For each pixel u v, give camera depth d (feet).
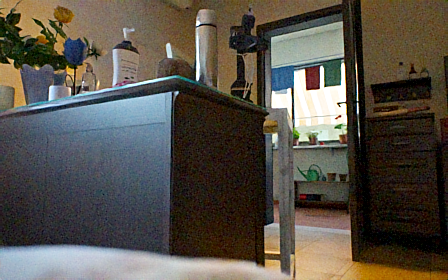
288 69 16.064
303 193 17.830
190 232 2.629
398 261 6.959
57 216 3.182
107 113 2.911
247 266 0.423
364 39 10.105
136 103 2.725
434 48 9.102
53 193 3.249
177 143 2.527
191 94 2.698
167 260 0.442
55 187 3.240
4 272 0.331
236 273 0.390
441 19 9.071
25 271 0.341
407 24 9.509
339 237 9.469
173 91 2.524
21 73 7.159
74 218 3.039
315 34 18.217
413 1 9.476
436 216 7.649
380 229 8.330
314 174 16.825
